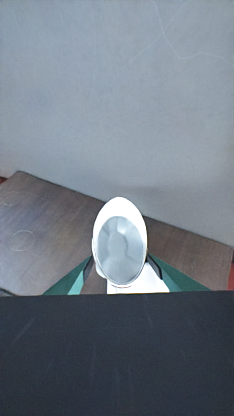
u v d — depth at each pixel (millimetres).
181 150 85
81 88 70
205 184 111
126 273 120
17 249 266
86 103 78
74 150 138
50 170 245
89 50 53
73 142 124
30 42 58
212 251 285
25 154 209
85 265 96
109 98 69
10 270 250
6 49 65
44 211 304
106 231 164
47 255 264
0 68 76
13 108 107
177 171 108
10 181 334
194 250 284
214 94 52
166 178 124
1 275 245
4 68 75
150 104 65
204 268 269
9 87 87
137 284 223
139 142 92
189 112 62
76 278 75
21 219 293
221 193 115
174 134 76
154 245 284
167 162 102
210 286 256
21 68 71
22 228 285
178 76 51
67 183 297
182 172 107
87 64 58
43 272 251
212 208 150
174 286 66
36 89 81
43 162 214
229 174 90
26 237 277
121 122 81
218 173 93
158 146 89
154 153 97
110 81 61
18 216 296
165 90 57
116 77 59
